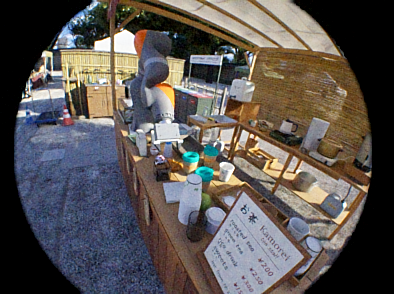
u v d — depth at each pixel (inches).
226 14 61.29
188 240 21.71
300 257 10.05
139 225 54.19
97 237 51.14
